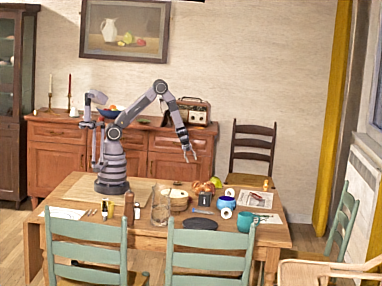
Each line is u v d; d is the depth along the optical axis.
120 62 4.755
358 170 3.790
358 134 4.190
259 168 4.898
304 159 4.857
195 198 3.141
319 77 4.690
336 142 4.335
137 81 4.784
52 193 3.020
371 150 3.675
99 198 2.980
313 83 4.704
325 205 4.401
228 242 2.357
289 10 4.578
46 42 4.749
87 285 2.641
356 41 4.488
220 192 3.283
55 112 4.647
